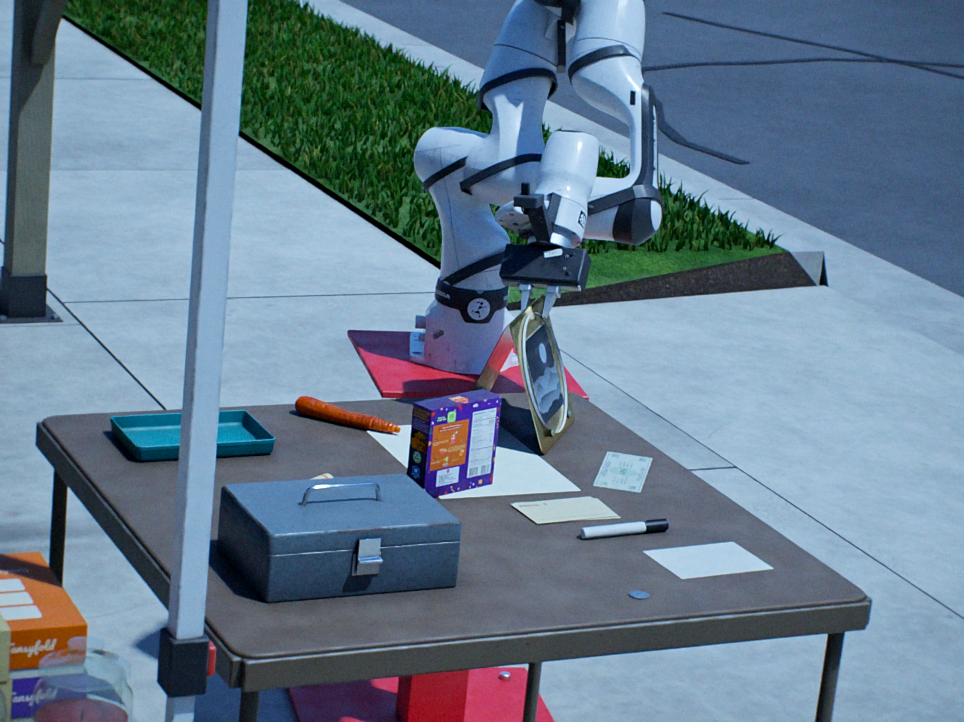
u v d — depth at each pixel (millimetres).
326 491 3055
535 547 3182
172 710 2544
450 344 4023
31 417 5652
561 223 3640
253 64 10054
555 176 3672
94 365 6071
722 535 3292
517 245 3666
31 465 5348
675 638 3013
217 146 2369
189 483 2467
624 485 3445
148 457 3344
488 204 4048
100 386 5917
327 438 3517
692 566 3170
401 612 2933
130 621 4597
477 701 4377
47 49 6145
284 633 2840
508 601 2998
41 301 6391
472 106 9579
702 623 3023
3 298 6404
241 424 3522
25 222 6312
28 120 6232
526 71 3945
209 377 2440
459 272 3990
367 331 4205
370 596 2971
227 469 3352
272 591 2916
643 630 2989
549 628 2935
